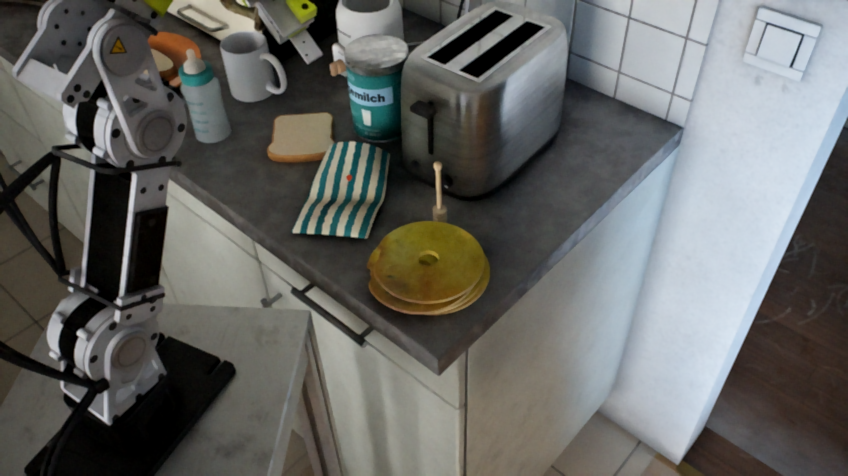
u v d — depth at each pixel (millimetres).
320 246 1044
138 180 670
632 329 1605
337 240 1052
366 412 1310
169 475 799
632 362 1670
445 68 1012
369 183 1115
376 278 969
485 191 1089
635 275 1432
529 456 1466
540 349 1194
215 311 959
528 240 1043
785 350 2000
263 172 1161
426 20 1485
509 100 1014
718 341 1448
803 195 1205
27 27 1497
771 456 1784
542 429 1444
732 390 1915
